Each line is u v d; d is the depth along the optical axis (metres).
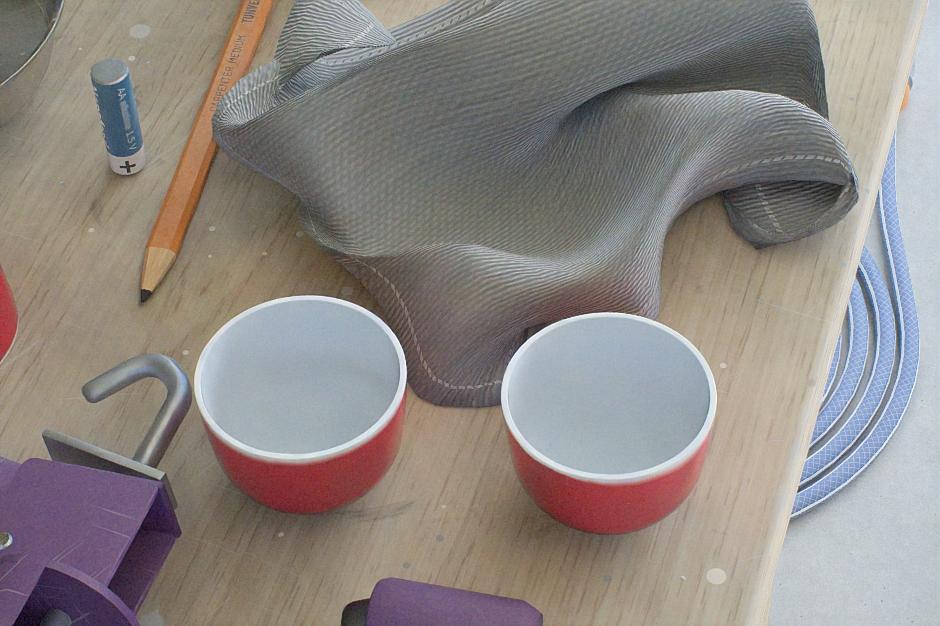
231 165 0.905
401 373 0.766
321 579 0.776
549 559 0.778
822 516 1.862
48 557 0.736
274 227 0.882
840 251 0.864
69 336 0.850
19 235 0.884
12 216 0.891
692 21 0.869
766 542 0.780
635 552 0.778
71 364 0.841
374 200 0.858
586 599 0.767
